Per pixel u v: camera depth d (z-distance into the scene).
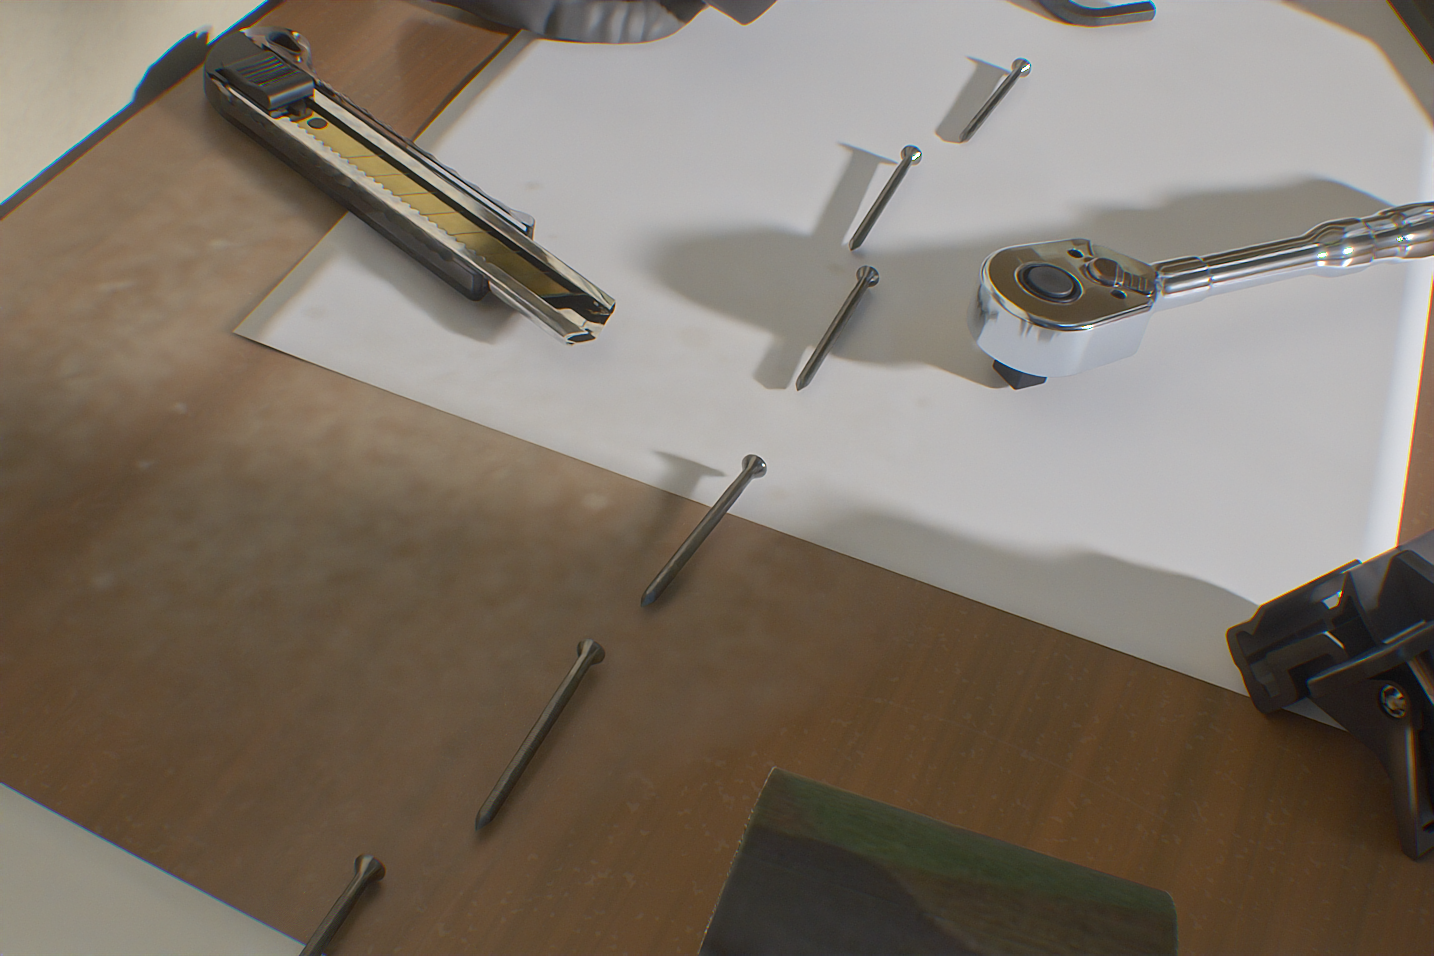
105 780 0.372
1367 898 0.397
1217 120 0.614
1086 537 0.464
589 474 0.455
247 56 0.539
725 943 0.240
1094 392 0.504
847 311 0.505
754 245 0.527
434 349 0.478
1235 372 0.520
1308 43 0.664
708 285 0.512
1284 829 0.407
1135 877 0.393
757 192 0.545
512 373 0.476
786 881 0.249
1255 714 0.431
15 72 0.482
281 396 0.458
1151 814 0.406
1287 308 0.545
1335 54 0.661
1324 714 0.433
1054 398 0.500
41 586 0.405
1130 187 0.577
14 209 0.495
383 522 0.434
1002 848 0.270
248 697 0.393
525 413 0.466
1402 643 0.385
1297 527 0.478
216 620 0.406
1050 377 0.506
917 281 0.527
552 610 0.423
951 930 0.247
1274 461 0.495
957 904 0.252
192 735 0.383
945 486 0.470
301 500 0.435
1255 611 0.454
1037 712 0.422
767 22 0.614
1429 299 0.560
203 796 0.373
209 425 0.447
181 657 0.397
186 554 0.418
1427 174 0.613
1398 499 0.492
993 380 0.501
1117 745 0.418
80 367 0.455
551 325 0.475
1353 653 0.407
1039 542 0.460
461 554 0.430
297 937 0.354
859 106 0.586
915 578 0.446
